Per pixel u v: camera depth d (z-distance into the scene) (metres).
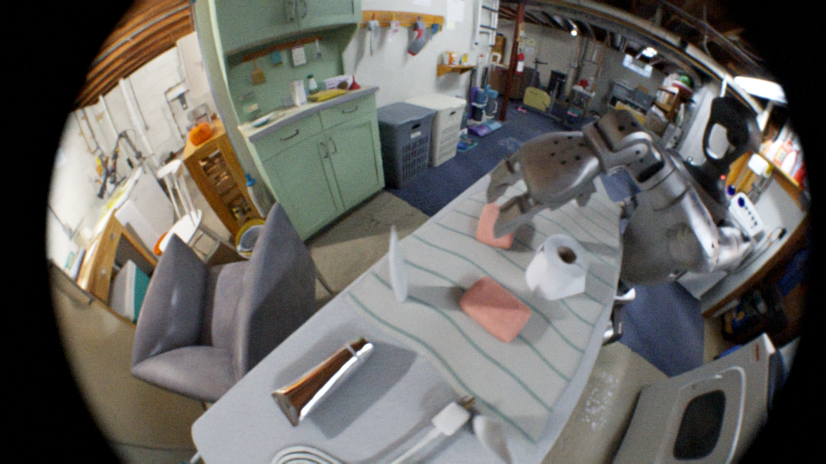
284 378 0.227
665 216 0.160
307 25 0.648
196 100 1.813
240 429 0.162
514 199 0.244
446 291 0.326
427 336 0.282
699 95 1.077
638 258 0.374
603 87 4.146
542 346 0.270
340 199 1.467
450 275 0.343
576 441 0.703
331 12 0.677
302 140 1.003
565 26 3.264
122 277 0.612
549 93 4.906
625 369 0.923
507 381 0.242
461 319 0.299
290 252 0.740
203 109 0.956
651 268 0.332
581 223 0.429
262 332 0.452
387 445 0.189
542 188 0.206
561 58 4.396
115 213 0.612
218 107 0.639
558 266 0.273
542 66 4.955
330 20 0.706
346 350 0.234
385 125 1.424
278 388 0.216
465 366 0.257
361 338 0.248
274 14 0.493
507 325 0.265
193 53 0.521
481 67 2.284
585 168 0.179
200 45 0.362
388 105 1.648
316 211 1.361
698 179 0.209
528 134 2.844
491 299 0.290
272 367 0.233
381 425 0.205
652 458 0.333
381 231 1.581
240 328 0.415
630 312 1.170
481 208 0.440
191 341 0.497
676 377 0.568
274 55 0.765
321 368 0.217
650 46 1.162
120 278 0.600
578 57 3.946
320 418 0.201
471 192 0.473
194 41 0.468
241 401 0.190
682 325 1.028
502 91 3.790
